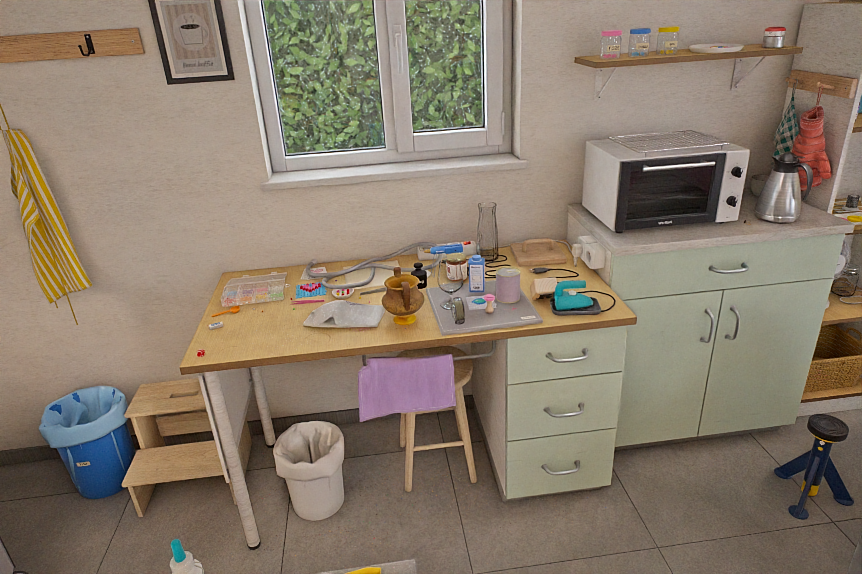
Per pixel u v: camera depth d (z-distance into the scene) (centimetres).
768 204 195.1
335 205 215.8
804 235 190.8
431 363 173.9
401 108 213.2
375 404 176.9
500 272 182.2
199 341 174.5
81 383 233.9
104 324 224.6
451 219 223.5
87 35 181.6
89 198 204.3
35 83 187.4
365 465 232.7
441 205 220.7
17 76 186.0
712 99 216.0
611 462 201.1
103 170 201.0
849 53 187.4
